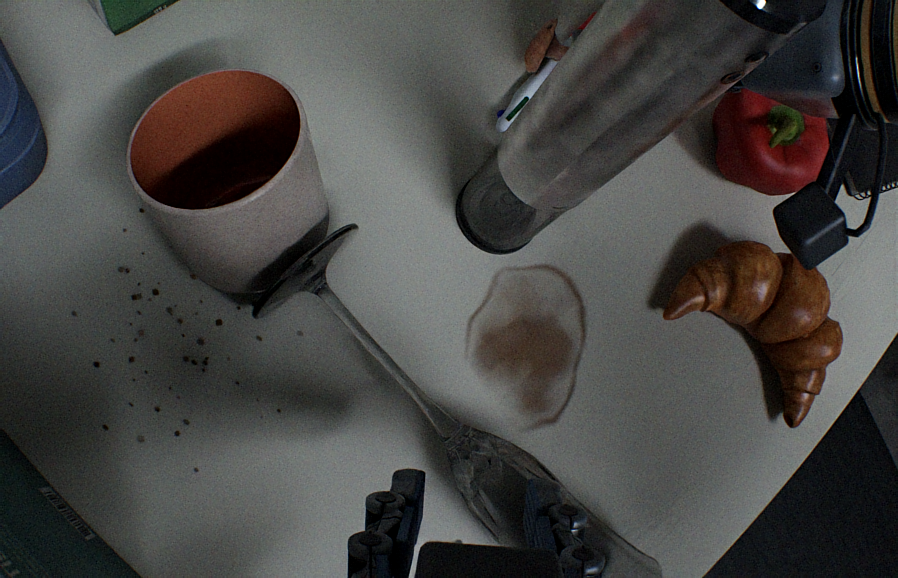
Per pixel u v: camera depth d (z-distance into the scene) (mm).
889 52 208
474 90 395
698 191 424
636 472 363
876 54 213
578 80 219
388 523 215
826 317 381
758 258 368
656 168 418
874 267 459
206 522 297
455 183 377
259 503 306
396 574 205
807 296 364
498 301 366
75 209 314
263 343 326
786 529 1205
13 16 326
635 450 366
